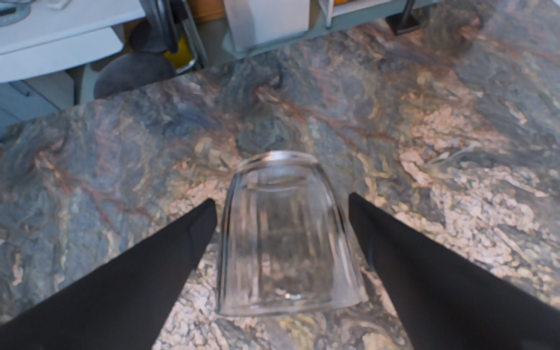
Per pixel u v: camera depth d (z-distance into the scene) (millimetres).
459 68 608
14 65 1118
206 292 466
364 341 422
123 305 74
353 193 152
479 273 75
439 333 65
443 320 65
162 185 550
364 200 139
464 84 591
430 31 656
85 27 1066
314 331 432
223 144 576
